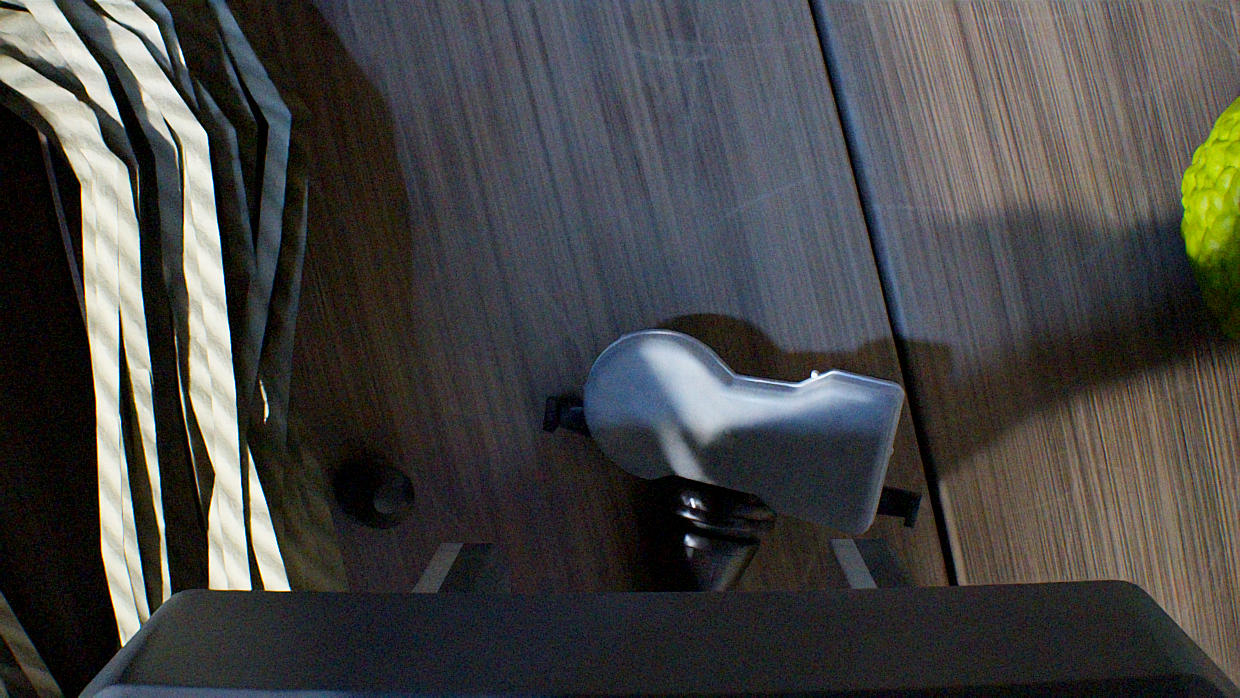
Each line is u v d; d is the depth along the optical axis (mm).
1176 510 286
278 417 203
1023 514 274
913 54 268
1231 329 264
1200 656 132
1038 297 276
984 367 272
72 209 223
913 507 229
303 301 234
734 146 257
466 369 242
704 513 235
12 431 220
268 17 232
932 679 122
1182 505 287
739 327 257
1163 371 285
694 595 141
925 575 268
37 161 221
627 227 251
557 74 247
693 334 254
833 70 265
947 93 270
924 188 268
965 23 271
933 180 269
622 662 127
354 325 236
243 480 198
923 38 269
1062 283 277
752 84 258
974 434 271
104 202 196
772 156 259
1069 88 279
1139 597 137
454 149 242
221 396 197
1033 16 276
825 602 139
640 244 251
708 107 255
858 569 188
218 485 197
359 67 237
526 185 245
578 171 248
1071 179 278
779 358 259
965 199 271
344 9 236
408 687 123
